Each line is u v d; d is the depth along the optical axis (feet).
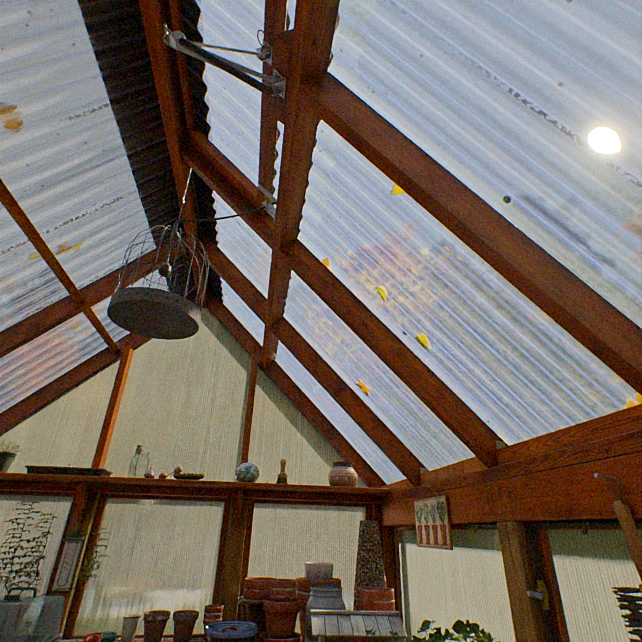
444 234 3.213
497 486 3.909
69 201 5.085
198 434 7.508
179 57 4.305
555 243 2.612
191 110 4.885
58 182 4.780
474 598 4.513
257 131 4.268
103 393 7.553
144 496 6.871
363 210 3.788
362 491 6.750
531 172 2.472
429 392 4.240
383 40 2.637
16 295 5.525
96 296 6.224
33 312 5.962
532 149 2.344
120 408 7.486
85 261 5.931
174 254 6.779
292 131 3.334
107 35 4.021
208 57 2.975
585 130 2.107
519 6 2.014
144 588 6.374
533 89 2.170
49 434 7.107
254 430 7.705
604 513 2.724
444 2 2.278
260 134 3.983
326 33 2.801
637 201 2.153
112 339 7.455
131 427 7.373
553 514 3.169
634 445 2.557
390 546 6.891
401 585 6.560
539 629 3.284
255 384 7.872
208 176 5.042
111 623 6.127
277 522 7.081
